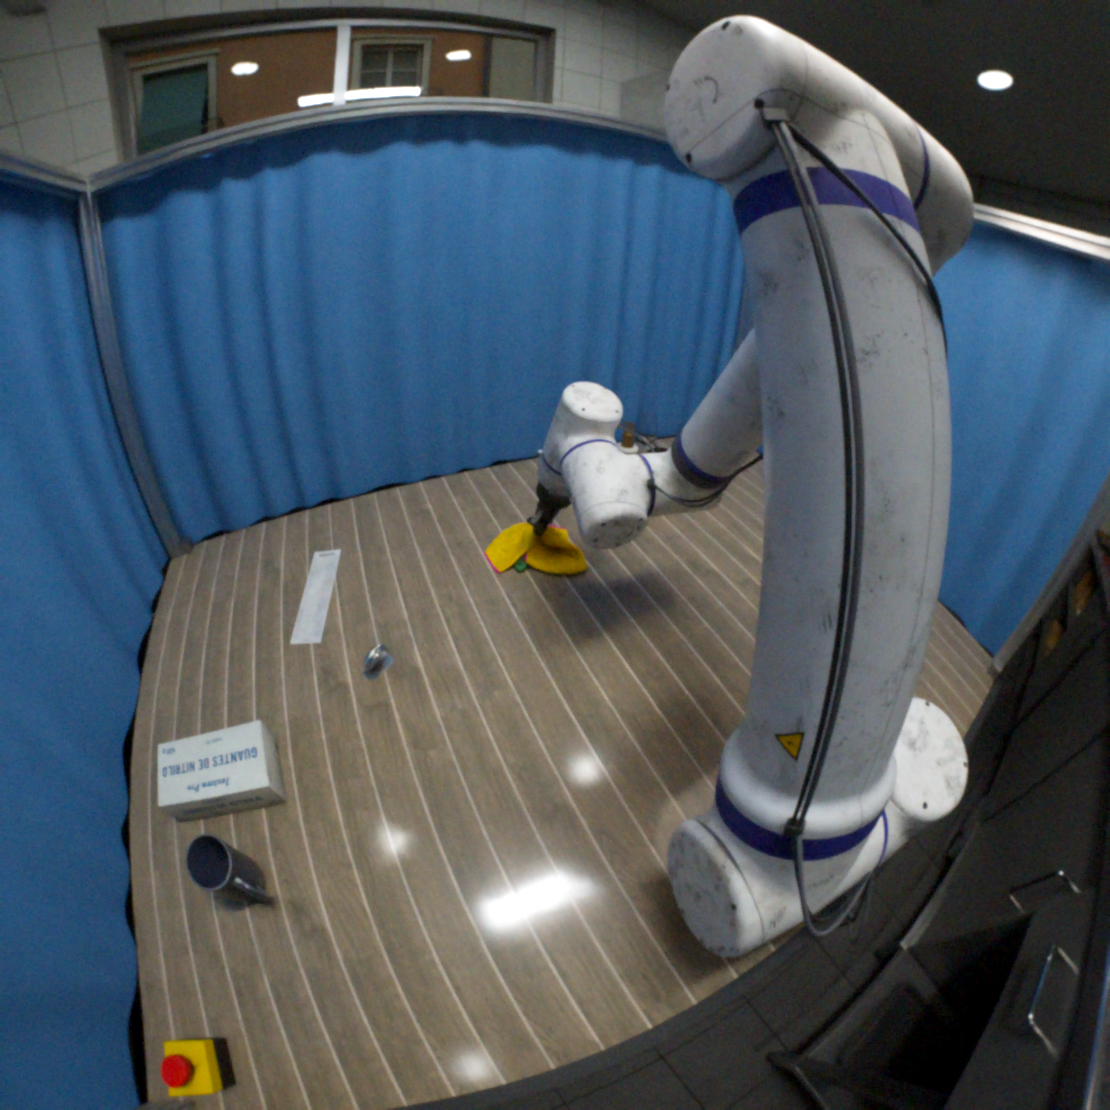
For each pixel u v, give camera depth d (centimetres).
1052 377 43.9
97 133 40.3
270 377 88.0
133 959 23.5
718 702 71.9
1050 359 42.6
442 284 91.7
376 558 97.2
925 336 14.7
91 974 16.0
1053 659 110.6
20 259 21.8
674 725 68.7
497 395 119.2
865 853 26.9
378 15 62.1
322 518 108.5
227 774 48.9
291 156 54.5
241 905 38.4
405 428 111.5
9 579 29.0
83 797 33.3
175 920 32.0
